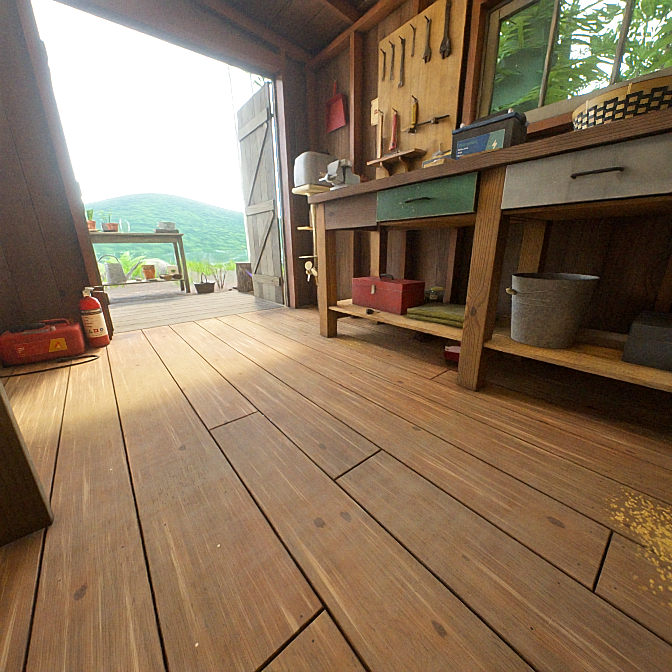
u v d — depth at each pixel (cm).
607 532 62.5
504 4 142.9
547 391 122.0
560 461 83.0
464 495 72.3
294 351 173.7
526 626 47.4
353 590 52.8
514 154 92.4
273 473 80.3
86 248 183.4
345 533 63.2
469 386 124.2
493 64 151.2
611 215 113.6
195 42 201.9
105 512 69.3
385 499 71.5
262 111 260.2
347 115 235.6
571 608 49.6
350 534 63.0
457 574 55.0
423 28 166.7
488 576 54.6
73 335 168.2
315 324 232.9
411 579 54.3
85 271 192.2
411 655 44.3
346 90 231.3
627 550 58.8
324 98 251.5
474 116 161.9
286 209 269.2
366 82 215.4
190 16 197.8
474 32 149.0
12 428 57.8
